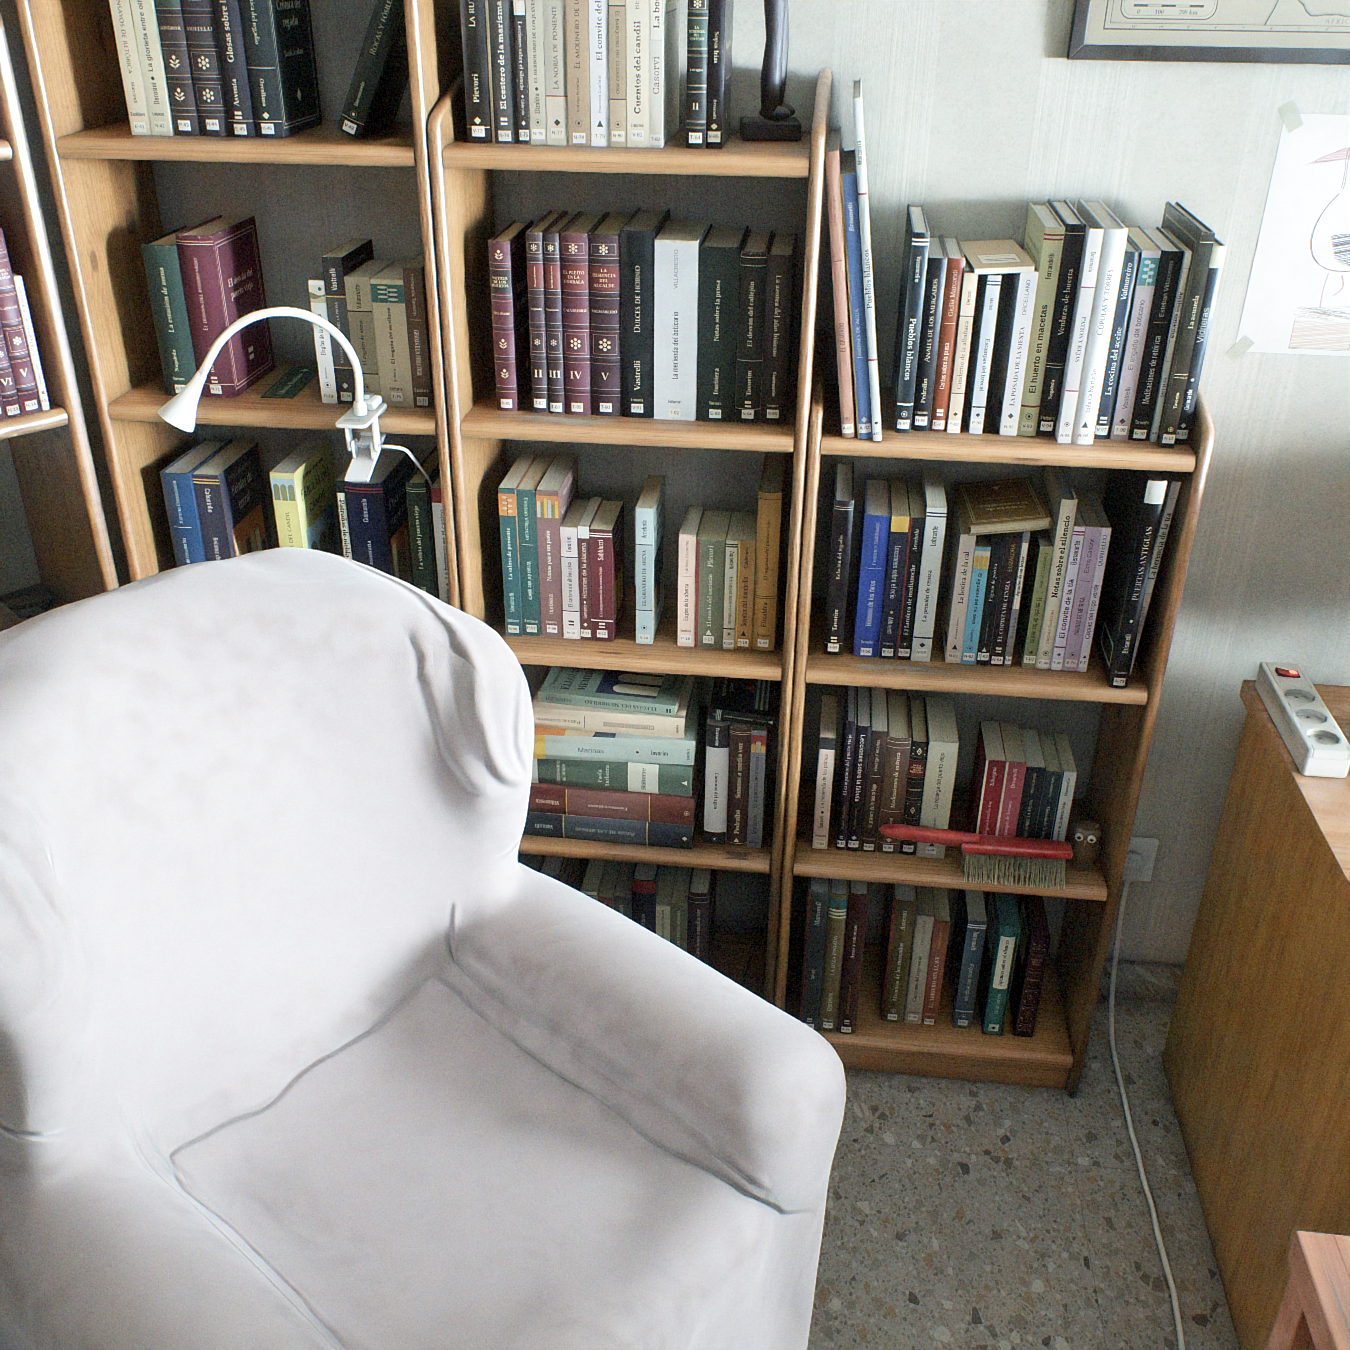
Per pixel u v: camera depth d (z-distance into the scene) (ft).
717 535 6.150
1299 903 5.560
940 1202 6.595
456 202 5.547
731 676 6.251
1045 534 6.056
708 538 6.119
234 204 6.353
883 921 7.625
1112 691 6.054
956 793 7.291
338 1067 5.288
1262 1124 5.818
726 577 6.187
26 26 5.260
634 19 5.132
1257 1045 5.944
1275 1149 5.646
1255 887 6.105
